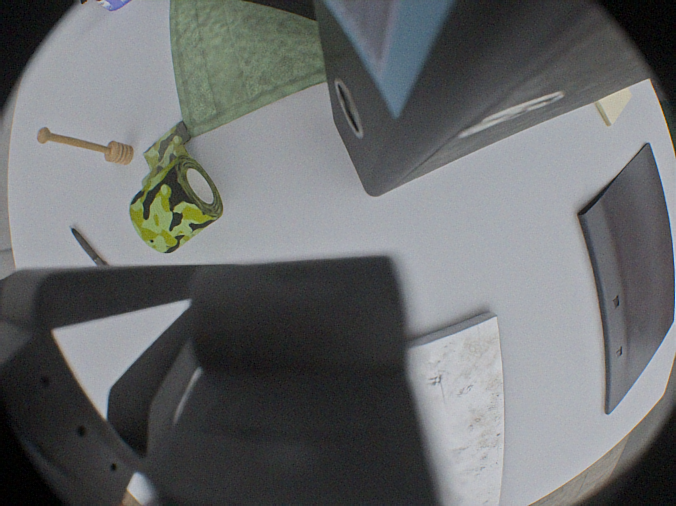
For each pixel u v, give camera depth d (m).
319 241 0.203
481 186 0.192
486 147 0.188
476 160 0.190
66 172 0.204
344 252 0.204
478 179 0.192
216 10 0.172
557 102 0.071
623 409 0.218
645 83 0.148
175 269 0.061
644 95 0.153
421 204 0.197
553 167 0.185
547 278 0.199
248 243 0.206
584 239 0.192
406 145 0.067
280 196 0.200
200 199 0.165
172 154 0.174
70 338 0.234
